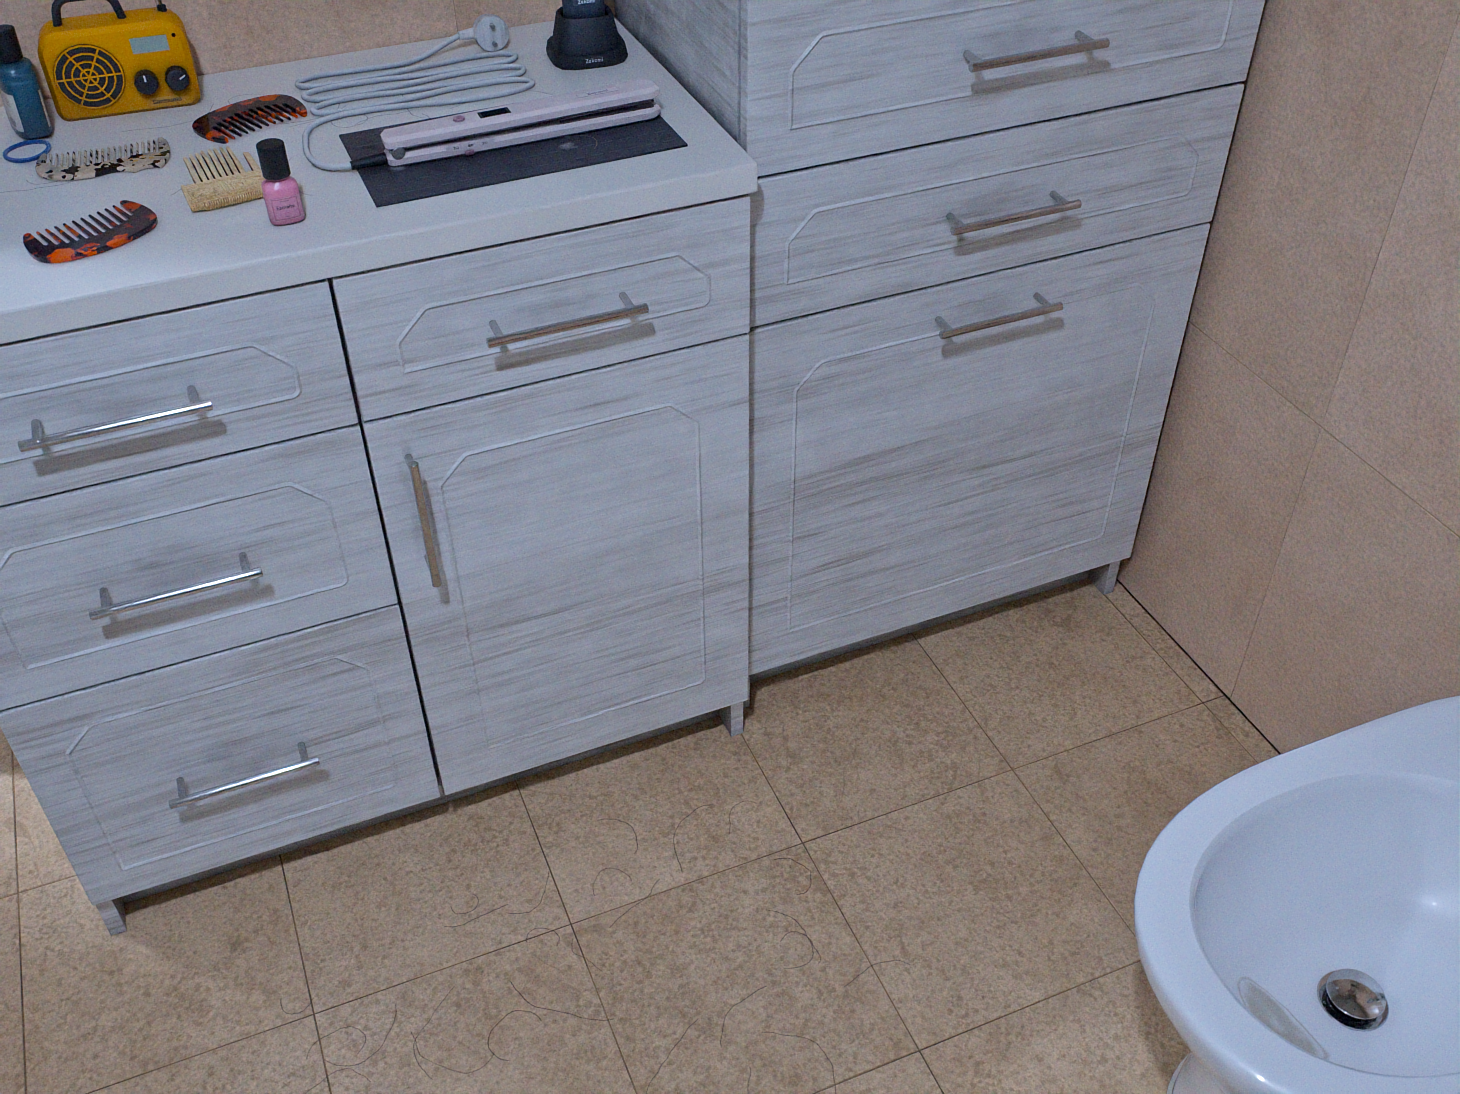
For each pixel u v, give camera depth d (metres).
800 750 1.837
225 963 1.602
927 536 1.793
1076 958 1.600
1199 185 1.605
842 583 1.785
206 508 1.308
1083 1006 1.554
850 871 1.692
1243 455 1.741
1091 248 1.600
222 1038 1.532
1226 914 1.295
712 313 1.398
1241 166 1.612
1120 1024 1.537
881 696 1.908
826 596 1.788
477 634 1.538
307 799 1.591
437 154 1.304
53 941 1.626
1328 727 1.724
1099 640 1.987
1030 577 1.930
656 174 1.292
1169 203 1.604
